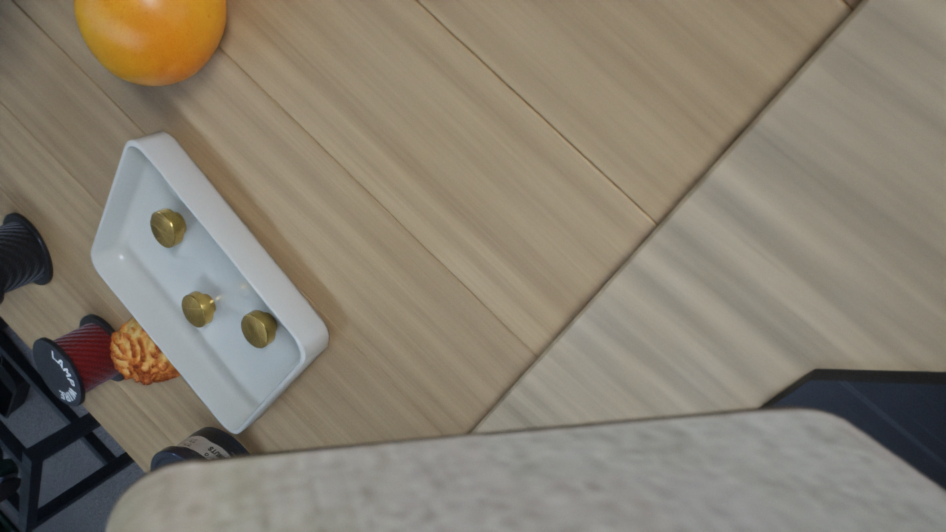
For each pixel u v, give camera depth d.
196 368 0.494
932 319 0.222
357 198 0.351
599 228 0.284
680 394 0.287
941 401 0.224
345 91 0.324
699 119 0.243
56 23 0.423
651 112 0.251
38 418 3.102
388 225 0.348
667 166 0.257
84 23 0.313
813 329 0.245
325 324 0.408
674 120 0.248
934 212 0.209
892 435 0.238
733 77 0.231
